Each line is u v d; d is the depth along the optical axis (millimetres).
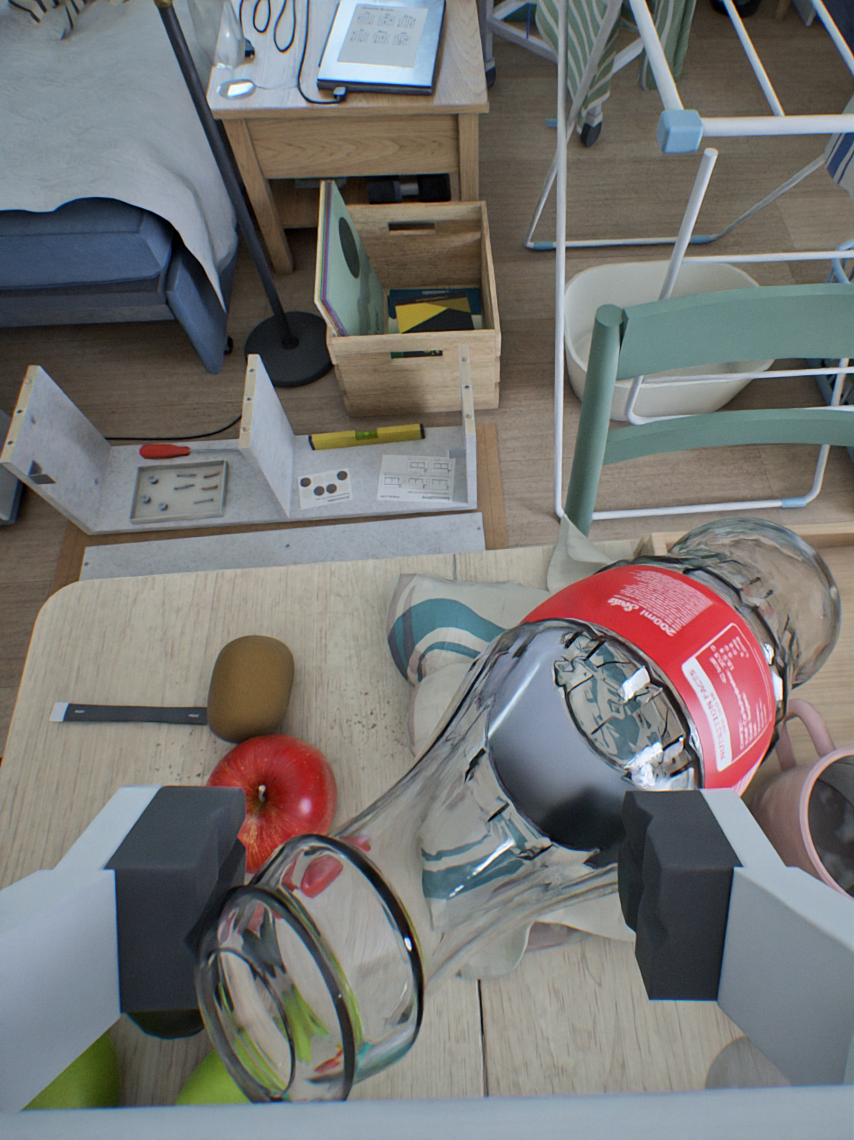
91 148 1150
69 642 483
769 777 451
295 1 1460
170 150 1210
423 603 452
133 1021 350
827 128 507
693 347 586
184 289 1273
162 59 1294
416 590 462
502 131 1957
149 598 500
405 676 450
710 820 86
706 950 79
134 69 1257
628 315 531
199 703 466
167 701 466
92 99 1237
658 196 1846
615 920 393
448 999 392
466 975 394
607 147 1939
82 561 1283
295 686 474
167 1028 342
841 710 474
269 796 392
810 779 363
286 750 396
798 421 668
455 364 1346
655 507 1388
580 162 1903
